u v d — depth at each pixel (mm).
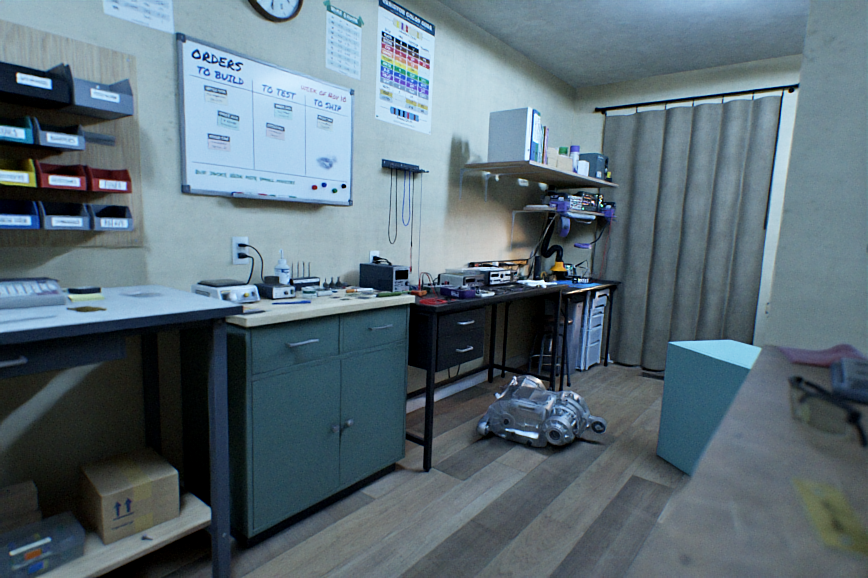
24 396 1519
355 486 2098
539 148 2944
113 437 1731
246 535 1663
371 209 2585
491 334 3608
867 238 1095
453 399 3272
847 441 618
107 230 1632
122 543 1405
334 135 2326
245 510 1654
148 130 1706
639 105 4026
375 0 2443
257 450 1645
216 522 1490
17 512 1413
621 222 4219
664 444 2515
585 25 3057
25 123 1345
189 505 1601
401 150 2713
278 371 1674
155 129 1723
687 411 2368
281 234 2172
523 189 3851
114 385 1714
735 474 519
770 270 3603
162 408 1852
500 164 2900
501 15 2960
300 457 1793
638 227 4086
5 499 1389
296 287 2151
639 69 3831
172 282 1828
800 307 1181
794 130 1160
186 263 1860
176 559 1646
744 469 531
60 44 1481
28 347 1075
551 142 4137
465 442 2625
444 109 2967
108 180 1468
